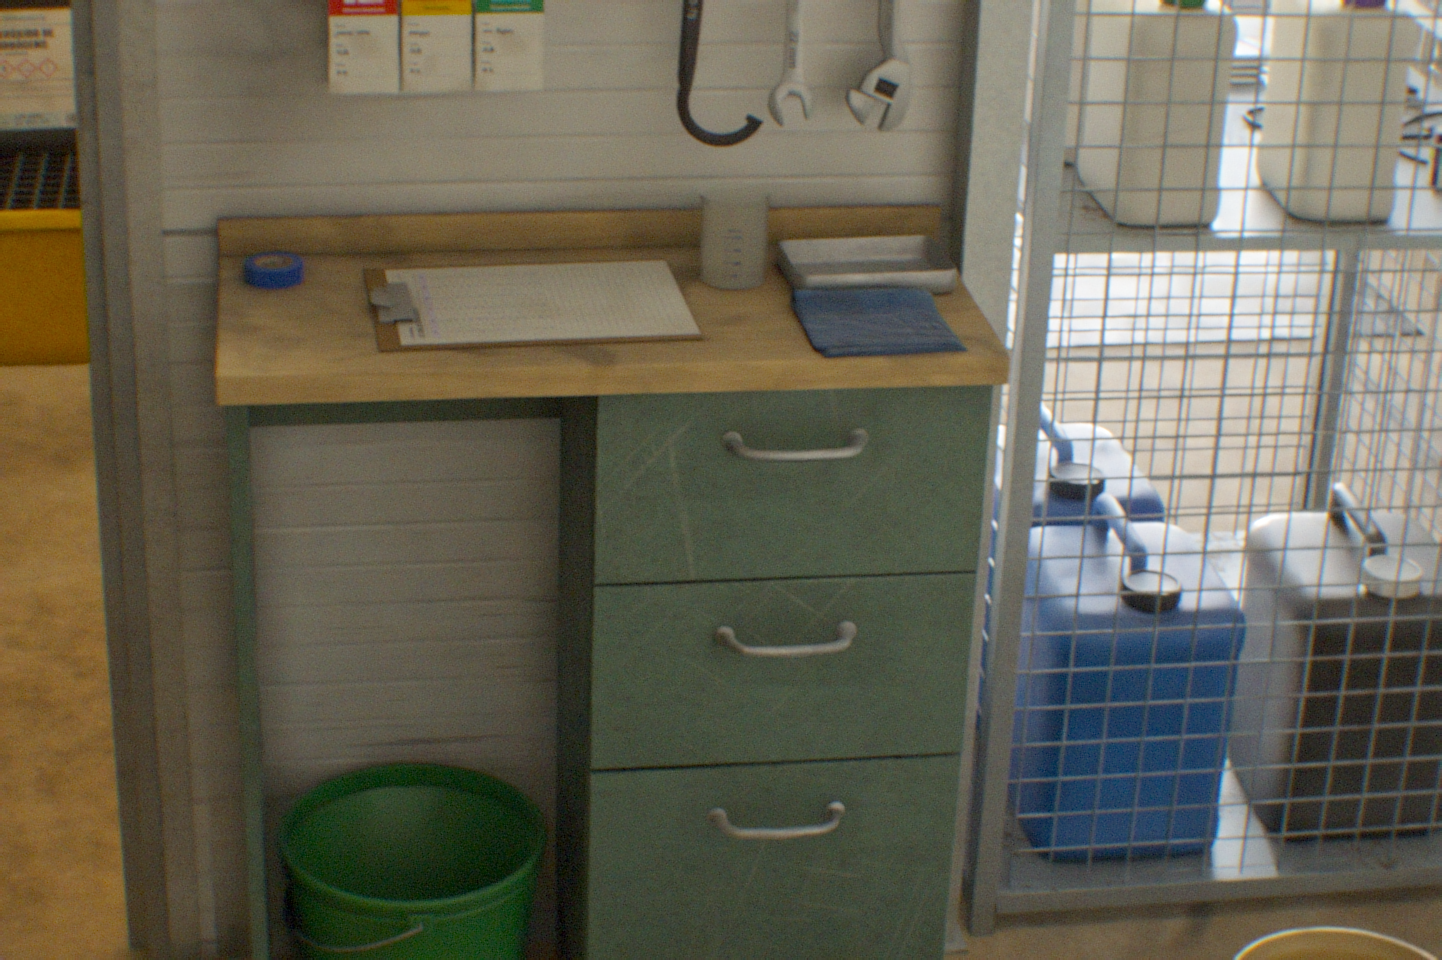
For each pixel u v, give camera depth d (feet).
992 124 9.820
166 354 9.934
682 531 9.350
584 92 9.765
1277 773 11.653
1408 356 17.321
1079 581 10.777
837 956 10.170
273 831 10.827
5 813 11.936
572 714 10.168
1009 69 9.742
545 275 9.652
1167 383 16.772
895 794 9.910
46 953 10.999
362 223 9.782
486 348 9.067
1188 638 11.122
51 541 14.340
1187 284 18.292
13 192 16.360
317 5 9.493
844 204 10.078
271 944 10.868
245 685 9.429
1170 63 10.091
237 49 9.515
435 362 8.946
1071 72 10.847
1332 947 6.126
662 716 9.638
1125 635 11.078
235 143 9.656
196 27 9.459
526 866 10.036
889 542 9.481
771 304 9.507
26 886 11.429
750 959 10.120
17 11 16.592
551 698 10.756
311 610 10.451
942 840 10.023
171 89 9.537
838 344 9.148
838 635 9.593
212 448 10.123
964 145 9.909
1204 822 11.534
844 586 9.527
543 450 10.313
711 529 9.363
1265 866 11.531
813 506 9.382
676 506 9.308
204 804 10.733
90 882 11.479
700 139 9.696
